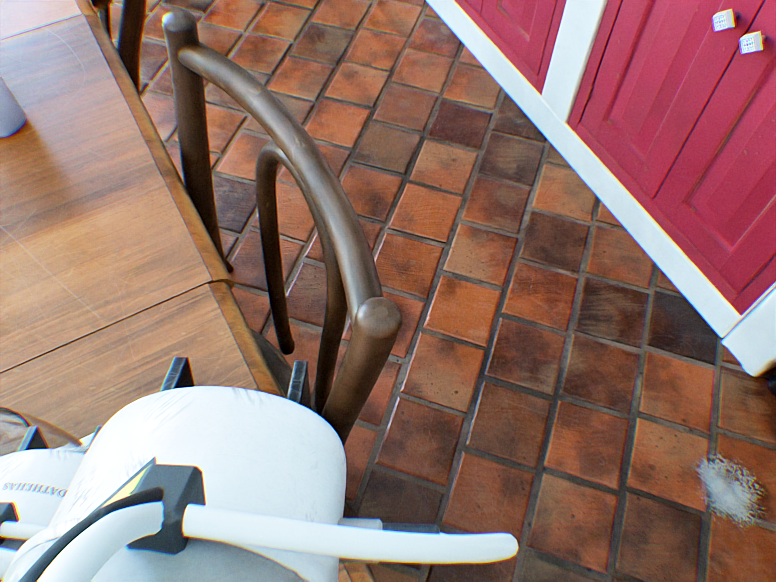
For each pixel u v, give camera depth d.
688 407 1.321
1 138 0.672
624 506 1.220
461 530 1.200
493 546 0.151
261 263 1.503
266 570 0.129
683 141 1.280
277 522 0.124
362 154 1.680
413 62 1.866
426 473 1.251
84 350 0.545
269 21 1.963
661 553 1.175
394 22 1.962
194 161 0.683
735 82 1.113
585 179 1.622
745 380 1.353
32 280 0.581
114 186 0.638
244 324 0.568
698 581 1.155
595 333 1.411
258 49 1.894
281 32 1.937
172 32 0.573
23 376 0.532
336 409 0.525
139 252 0.597
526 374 1.358
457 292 1.462
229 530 0.122
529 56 1.643
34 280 0.581
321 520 0.157
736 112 1.137
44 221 0.616
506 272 1.492
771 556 1.172
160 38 1.918
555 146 1.685
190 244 0.602
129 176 0.645
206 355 0.543
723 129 1.178
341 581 0.452
